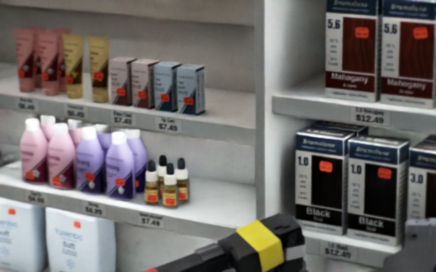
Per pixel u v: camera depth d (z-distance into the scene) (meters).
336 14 1.712
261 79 1.754
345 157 1.774
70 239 2.226
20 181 2.139
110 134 2.072
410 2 1.647
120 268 2.315
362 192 1.762
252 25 1.992
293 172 1.883
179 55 2.113
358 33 1.701
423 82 1.667
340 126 1.834
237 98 2.011
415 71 1.669
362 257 1.762
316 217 1.817
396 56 1.679
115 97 1.966
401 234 1.768
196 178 2.143
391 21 1.670
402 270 1.321
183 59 2.110
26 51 2.058
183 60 2.111
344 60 1.724
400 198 1.744
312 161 1.796
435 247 1.345
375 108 1.689
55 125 2.068
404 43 1.667
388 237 1.756
